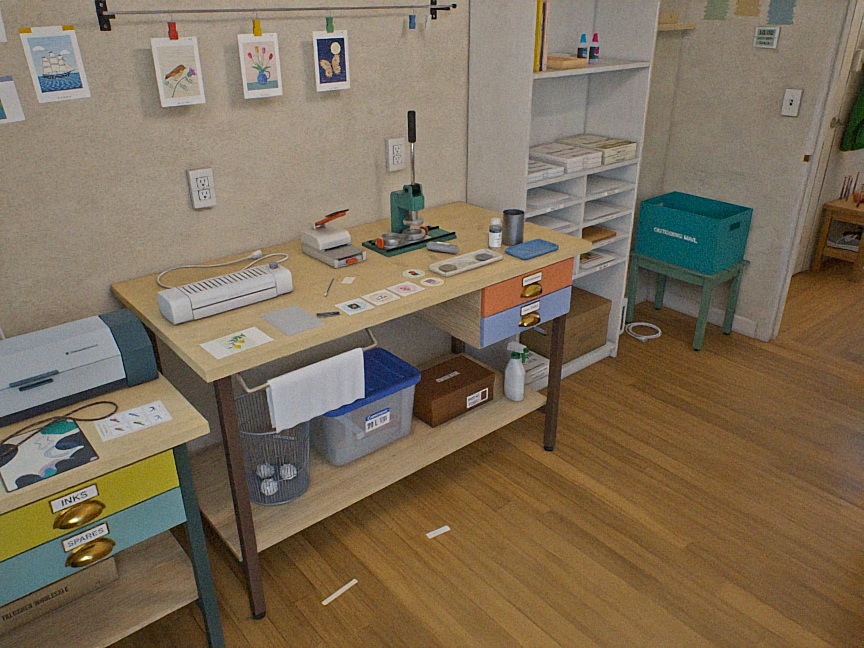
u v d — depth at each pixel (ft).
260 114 7.242
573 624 6.630
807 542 7.601
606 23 9.805
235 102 7.029
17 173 5.999
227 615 6.737
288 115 7.449
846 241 14.464
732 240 11.138
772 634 6.517
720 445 9.225
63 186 6.266
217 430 8.193
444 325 7.683
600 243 10.113
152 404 5.422
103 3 5.982
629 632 6.543
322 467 7.699
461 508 8.119
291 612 6.767
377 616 6.720
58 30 5.845
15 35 5.667
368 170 8.354
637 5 9.367
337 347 8.956
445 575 7.189
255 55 6.735
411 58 8.221
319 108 7.659
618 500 8.237
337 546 7.570
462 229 8.322
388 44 7.955
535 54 8.184
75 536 4.806
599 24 9.896
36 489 4.526
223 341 5.673
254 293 6.313
